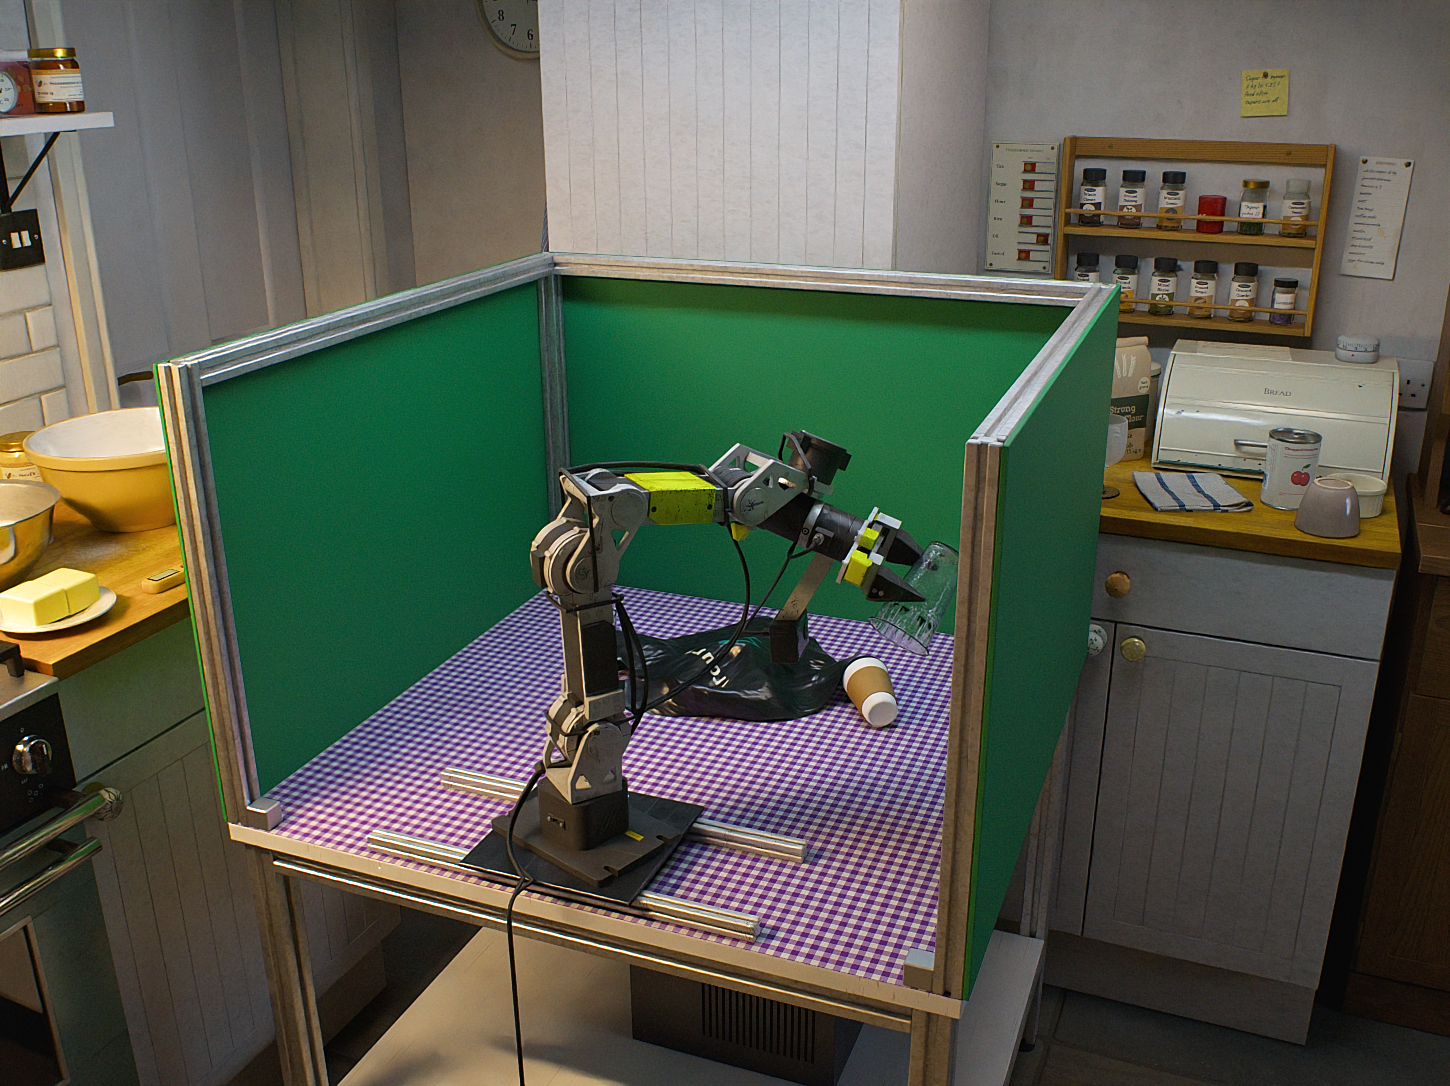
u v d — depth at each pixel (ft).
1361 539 6.278
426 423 6.168
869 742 5.803
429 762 5.654
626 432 7.154
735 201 6.915
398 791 5.433
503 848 4.891
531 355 6.993
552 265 6.883
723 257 7.042
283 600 5.372
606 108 7.028
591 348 7.066
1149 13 7.581
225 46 8.788
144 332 8.505
